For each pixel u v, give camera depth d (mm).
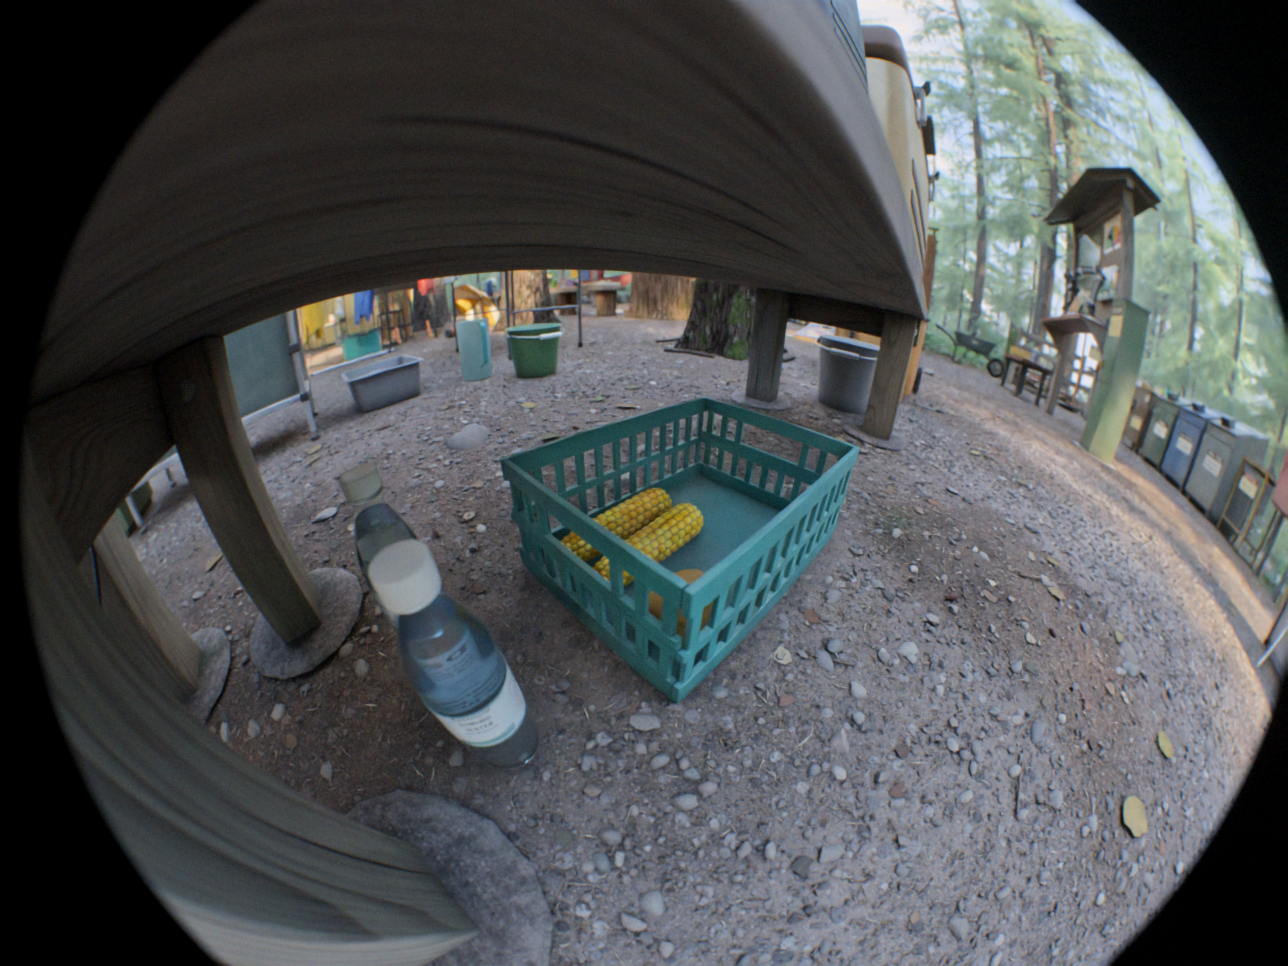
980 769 200
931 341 7838
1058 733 193
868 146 62
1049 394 2293
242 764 52
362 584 387
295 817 61
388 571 137
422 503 563
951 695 281
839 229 138
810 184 86
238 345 520
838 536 529
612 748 261
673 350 1893
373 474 221
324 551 430
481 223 143
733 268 445
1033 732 208
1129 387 899
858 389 1064
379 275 230
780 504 567
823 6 65
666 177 98
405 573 138
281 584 256
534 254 299
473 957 82
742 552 258
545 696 301
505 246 230
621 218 167
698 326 1950
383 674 288
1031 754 189
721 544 496
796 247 213
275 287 119
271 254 69
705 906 147
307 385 876
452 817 180
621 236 228
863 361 1004
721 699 307
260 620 279
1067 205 1094
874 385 873
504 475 381
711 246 262
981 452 948
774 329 994
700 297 1877
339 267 146
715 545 493
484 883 139
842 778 229
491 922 113
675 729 281
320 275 145
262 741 164
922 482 714
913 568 462
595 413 980
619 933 126
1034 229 3916
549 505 320
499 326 3309
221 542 186
